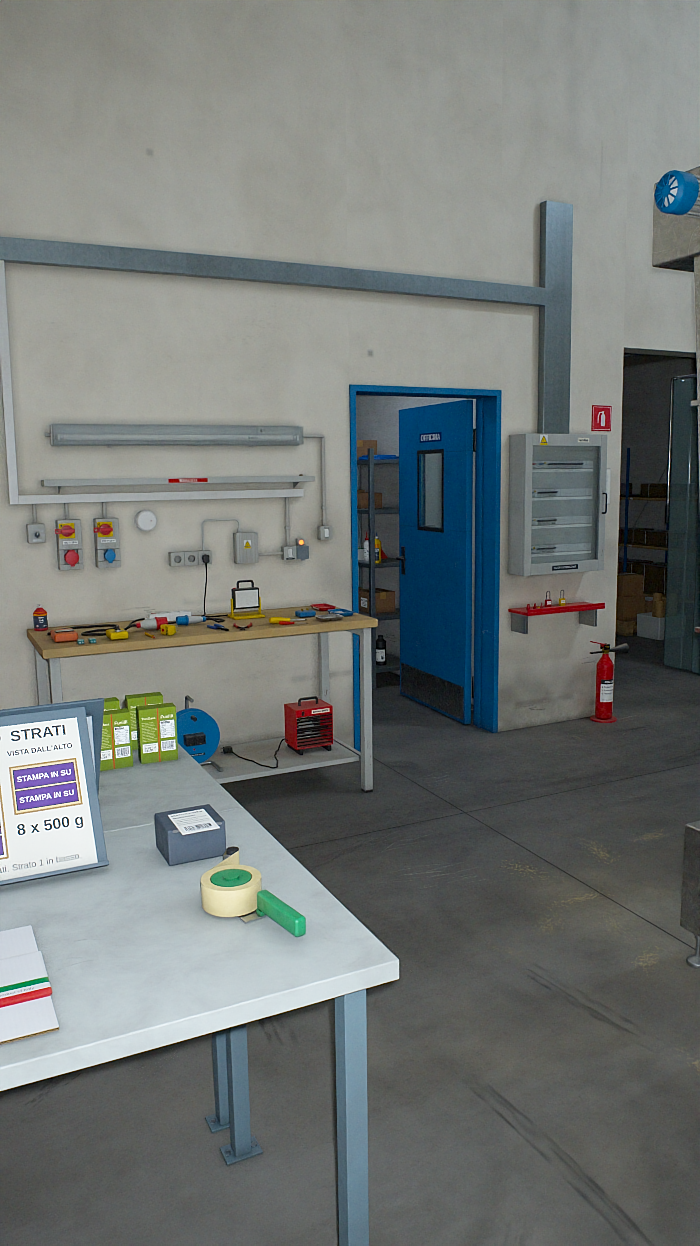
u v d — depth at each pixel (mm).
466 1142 2157
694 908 2881
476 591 5647
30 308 4119
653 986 2809
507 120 5088
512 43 5037
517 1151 2124
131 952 1448
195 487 4576
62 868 1725
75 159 4115
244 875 1606
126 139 4201
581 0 5200
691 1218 1912
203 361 4507
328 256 4724
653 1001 2728
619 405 5718
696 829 2850
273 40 4441
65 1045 1207
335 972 1384
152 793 2183
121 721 2360
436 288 4964
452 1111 2266
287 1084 2378
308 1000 1354
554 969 2920
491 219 5128
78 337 4229
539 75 5142
